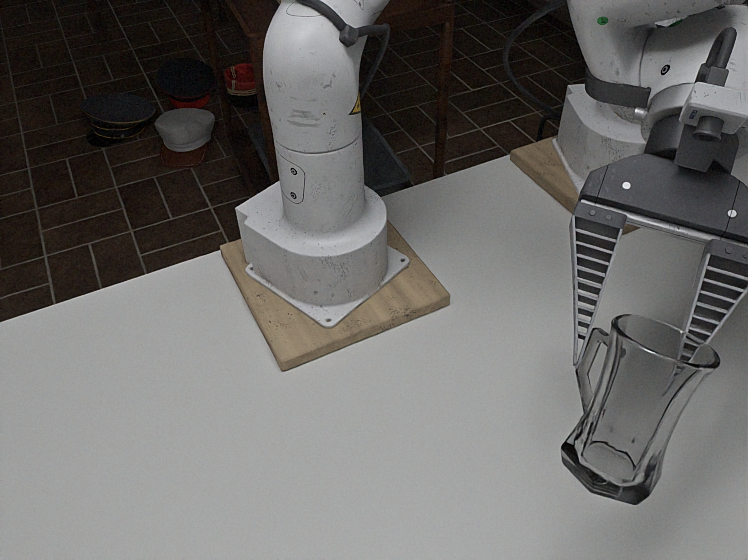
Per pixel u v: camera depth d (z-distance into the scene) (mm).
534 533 524
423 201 828
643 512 535
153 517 539
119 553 519
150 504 547
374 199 683
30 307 1943
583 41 516
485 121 2622
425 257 755
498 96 2758
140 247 2123
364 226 651
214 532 529
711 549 513
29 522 538
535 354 652
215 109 2723
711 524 527
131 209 2263
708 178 473
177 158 2434
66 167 2447
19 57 3087
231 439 590
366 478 561
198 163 2435
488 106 2702
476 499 546
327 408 611
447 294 689
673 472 560
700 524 527
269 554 516
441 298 687
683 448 576
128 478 564
